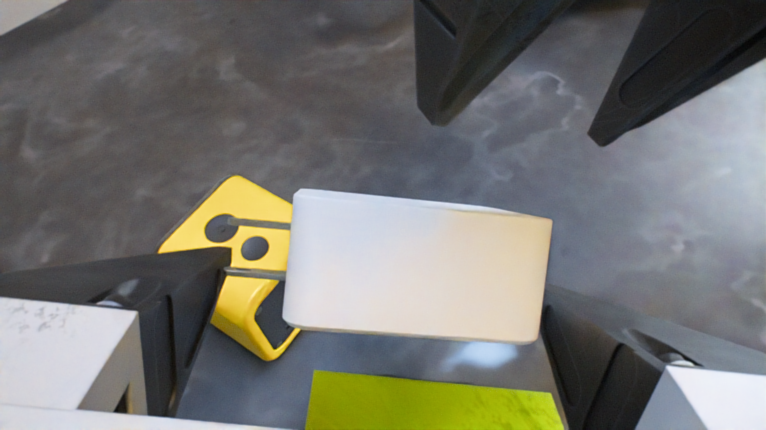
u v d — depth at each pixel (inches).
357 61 14.20
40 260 11.39
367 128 12.87
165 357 4.06
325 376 2.43
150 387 3.70
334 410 2.26
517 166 11.96
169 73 14.40
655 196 11.30
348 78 13.86
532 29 3.26
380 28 14.88
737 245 10.56
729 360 3.99
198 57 14.69
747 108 12.47
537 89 13.22
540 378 9.39
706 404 3.24
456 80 3.48
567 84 13.25
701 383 3.40
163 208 11.94
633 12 14.58
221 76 14.21
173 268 4.66
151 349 3.63
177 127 13.28
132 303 3.68
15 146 13.27
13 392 2.66
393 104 13.25
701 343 4.36
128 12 16.02
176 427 2.56
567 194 11.47
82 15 16.08
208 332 10.25
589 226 11.00
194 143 12.95
